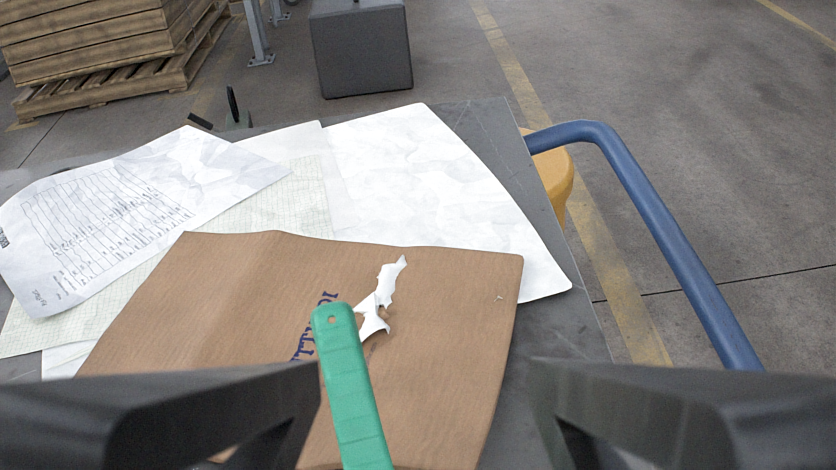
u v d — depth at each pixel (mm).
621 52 2800
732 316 418
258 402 94
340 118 685
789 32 2933
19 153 2674
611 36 2977
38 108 2954
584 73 2635
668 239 497
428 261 462
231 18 3890
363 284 451
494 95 2530
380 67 2574
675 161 2011
